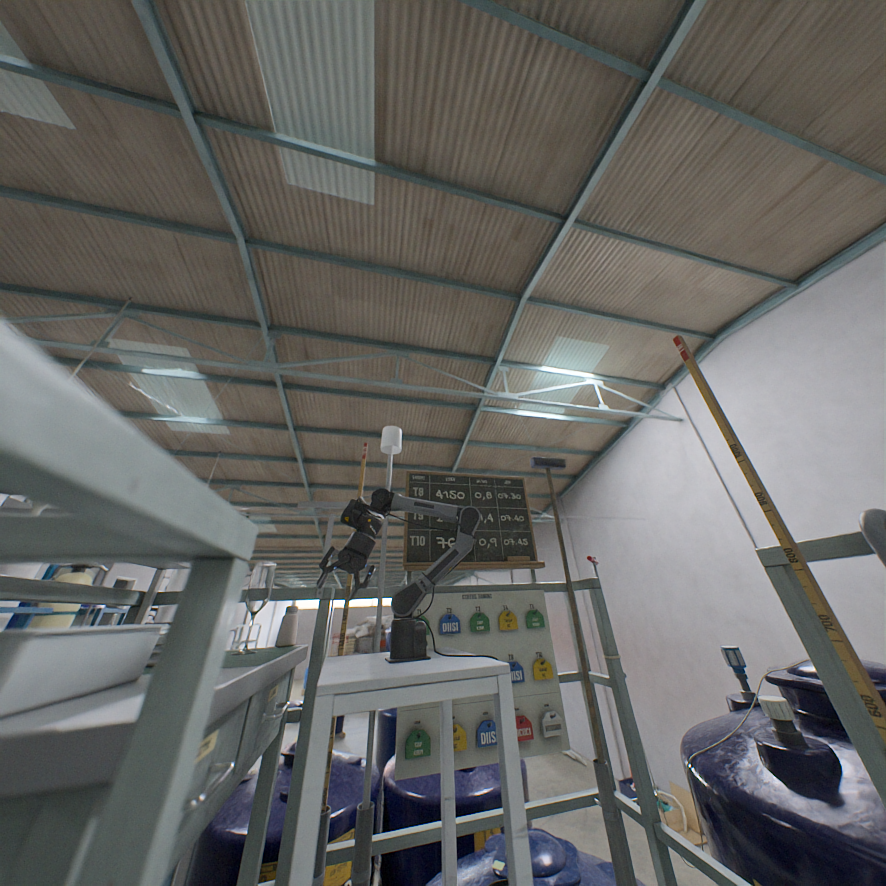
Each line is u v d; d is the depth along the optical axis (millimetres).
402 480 9191
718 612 5508
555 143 3196
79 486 143
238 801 3127
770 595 4765
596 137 3151
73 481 139
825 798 694
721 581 5501
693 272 4661
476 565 1272
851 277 4231
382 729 5952
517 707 1112
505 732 562
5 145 3194
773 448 4923
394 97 2872
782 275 4726
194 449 7321
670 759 6139
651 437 7184
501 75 2727
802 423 4606
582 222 3884
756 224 4000
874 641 3789
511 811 512
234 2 2374
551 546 10884
